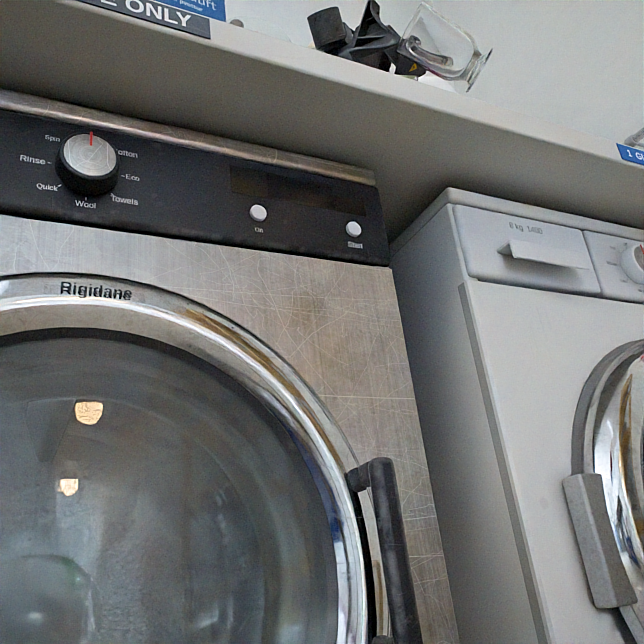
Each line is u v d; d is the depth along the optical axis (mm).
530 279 756
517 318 723
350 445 512
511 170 781
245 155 639
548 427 674
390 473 476
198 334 483
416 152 726
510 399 666
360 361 599
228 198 603
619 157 796
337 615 448
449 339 735
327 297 613
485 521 657
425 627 518
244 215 604
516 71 1711
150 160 581
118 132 585
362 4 1913
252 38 582
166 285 541
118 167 540
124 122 588
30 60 547
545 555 602
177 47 554
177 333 478
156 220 558
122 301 465
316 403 506
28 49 537
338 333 601
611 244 864
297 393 500
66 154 521
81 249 519
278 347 565
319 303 605
